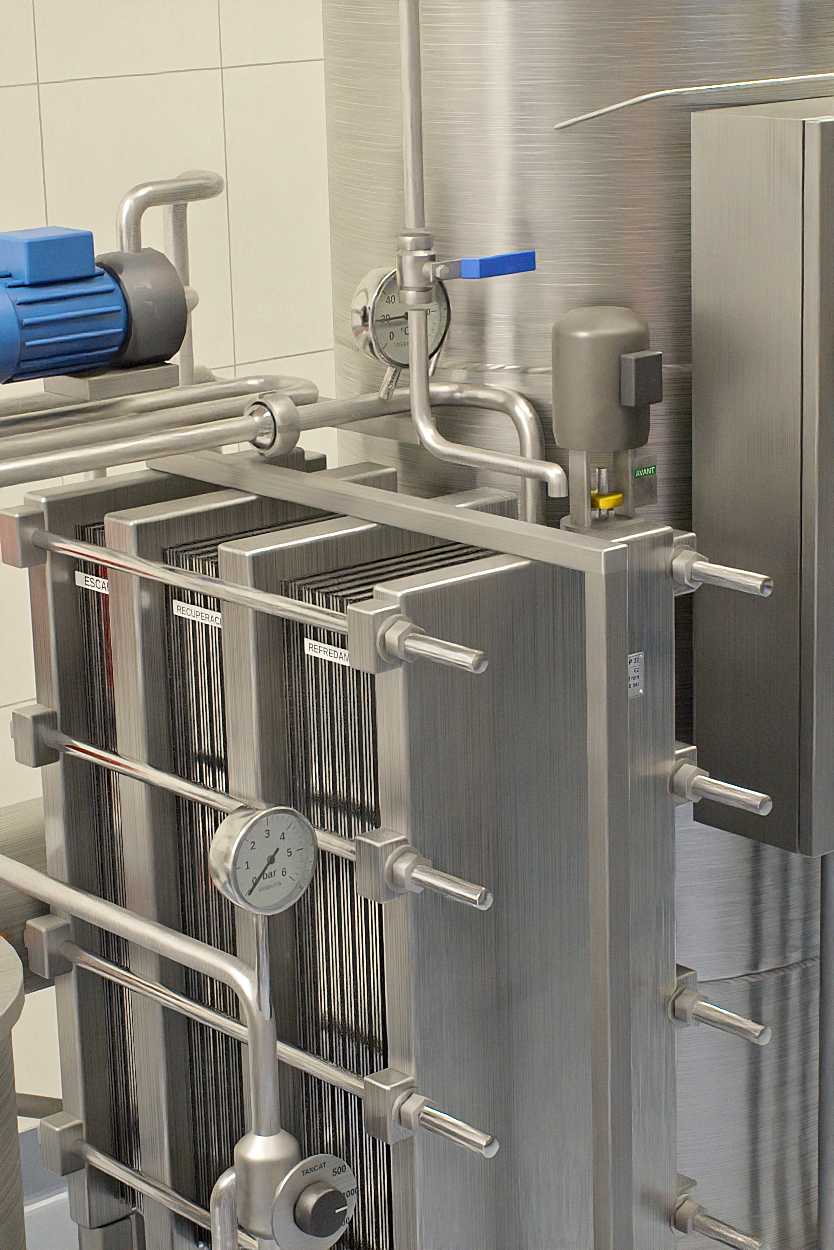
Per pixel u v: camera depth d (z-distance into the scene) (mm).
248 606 2557
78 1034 2957
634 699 2620
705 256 2785
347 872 2593
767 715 2840
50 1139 2976
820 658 2781
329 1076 2597
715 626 2872
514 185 2864
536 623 2520
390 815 2479
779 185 2695
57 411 2864
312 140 3943
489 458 2736
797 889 3093
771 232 2714
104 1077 2988
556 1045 2635
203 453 2873
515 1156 2626
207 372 3101
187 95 3793
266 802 2460
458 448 2772
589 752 2493
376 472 2886
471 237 2899
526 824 2557
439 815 2485
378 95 2943
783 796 2845
